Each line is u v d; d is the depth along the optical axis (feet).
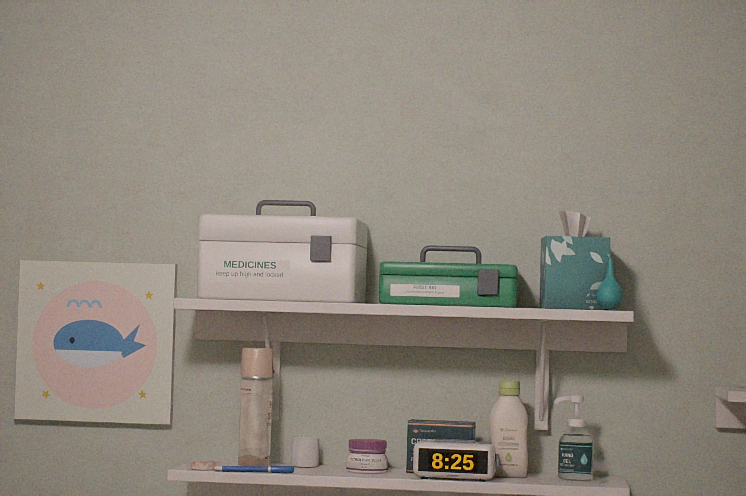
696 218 9.468
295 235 9.053
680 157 9.494
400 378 9.610
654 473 9.426
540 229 9.562
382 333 9.575
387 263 9.043
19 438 9.841
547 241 9.063
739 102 9.472
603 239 9.058
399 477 9.015
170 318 9.705
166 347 9.700
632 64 9.549
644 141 9.521
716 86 9.491
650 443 9.436
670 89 9.518
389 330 9.571
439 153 9.647
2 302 9.892
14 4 9.971
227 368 9.724
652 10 9.551
